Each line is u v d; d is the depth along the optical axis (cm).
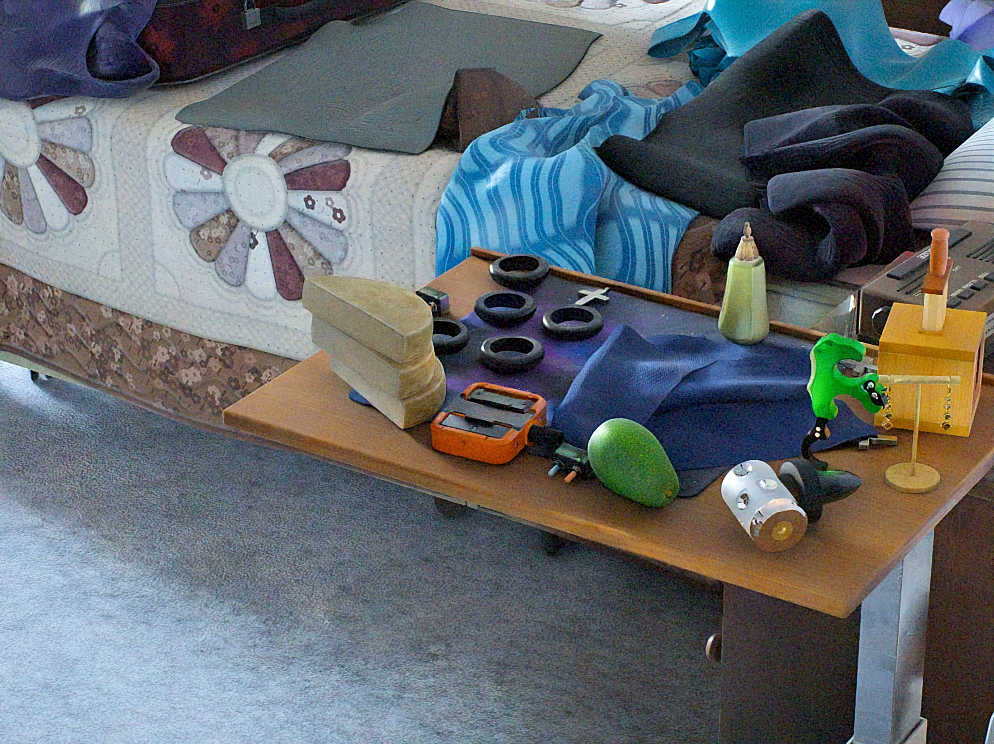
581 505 196.3
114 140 341.6
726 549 189.8
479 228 308.2
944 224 292.3
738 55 339.2
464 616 321.8
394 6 381.1
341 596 326.8
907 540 190.8
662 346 220.0
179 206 339.7
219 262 339.2
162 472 358.5
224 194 333.8
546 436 203.0
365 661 312.5
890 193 288.0
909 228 288.8
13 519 346.7
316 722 300.5
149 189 341.6
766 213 292.9
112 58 345.6
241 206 333.2
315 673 310.2
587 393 208.0
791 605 245.6
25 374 388.4
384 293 213.1
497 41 366.3
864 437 204.7
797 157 295.6
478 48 363.6
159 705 304.3
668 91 347.5
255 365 342.3
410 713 301.9
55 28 347.1
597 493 198.0
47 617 323.2
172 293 345.9
